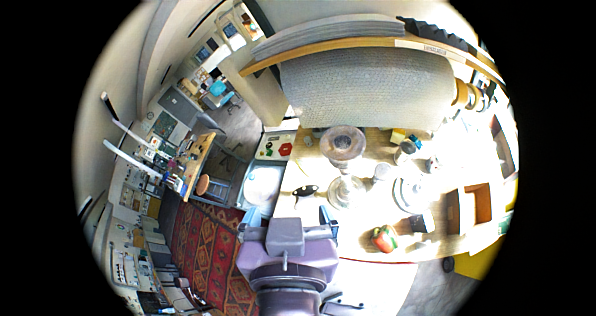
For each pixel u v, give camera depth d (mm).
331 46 162
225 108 3587
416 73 158
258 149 845
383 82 212
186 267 1502
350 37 139
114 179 1442
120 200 1582
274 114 470
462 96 123
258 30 1918
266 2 184
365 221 353
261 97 394
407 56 154
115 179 1484
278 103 468
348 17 138
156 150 1521
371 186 394
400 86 200
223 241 1503
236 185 1875
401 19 102
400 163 364
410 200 290
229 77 316
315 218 421
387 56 176
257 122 2403
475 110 110
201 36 1806
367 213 362
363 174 423
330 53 232
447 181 262
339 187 401
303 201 453
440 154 250
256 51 203
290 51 187
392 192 354
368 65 203
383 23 96
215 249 1485
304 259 92
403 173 348
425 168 326
